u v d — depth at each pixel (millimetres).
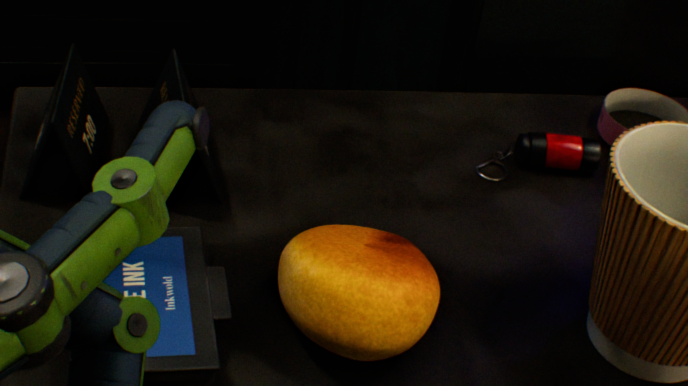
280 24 2014
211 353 529
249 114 731
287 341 566
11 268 253
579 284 630
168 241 591
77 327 284
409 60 1070
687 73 1063
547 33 866
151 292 557
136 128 703
